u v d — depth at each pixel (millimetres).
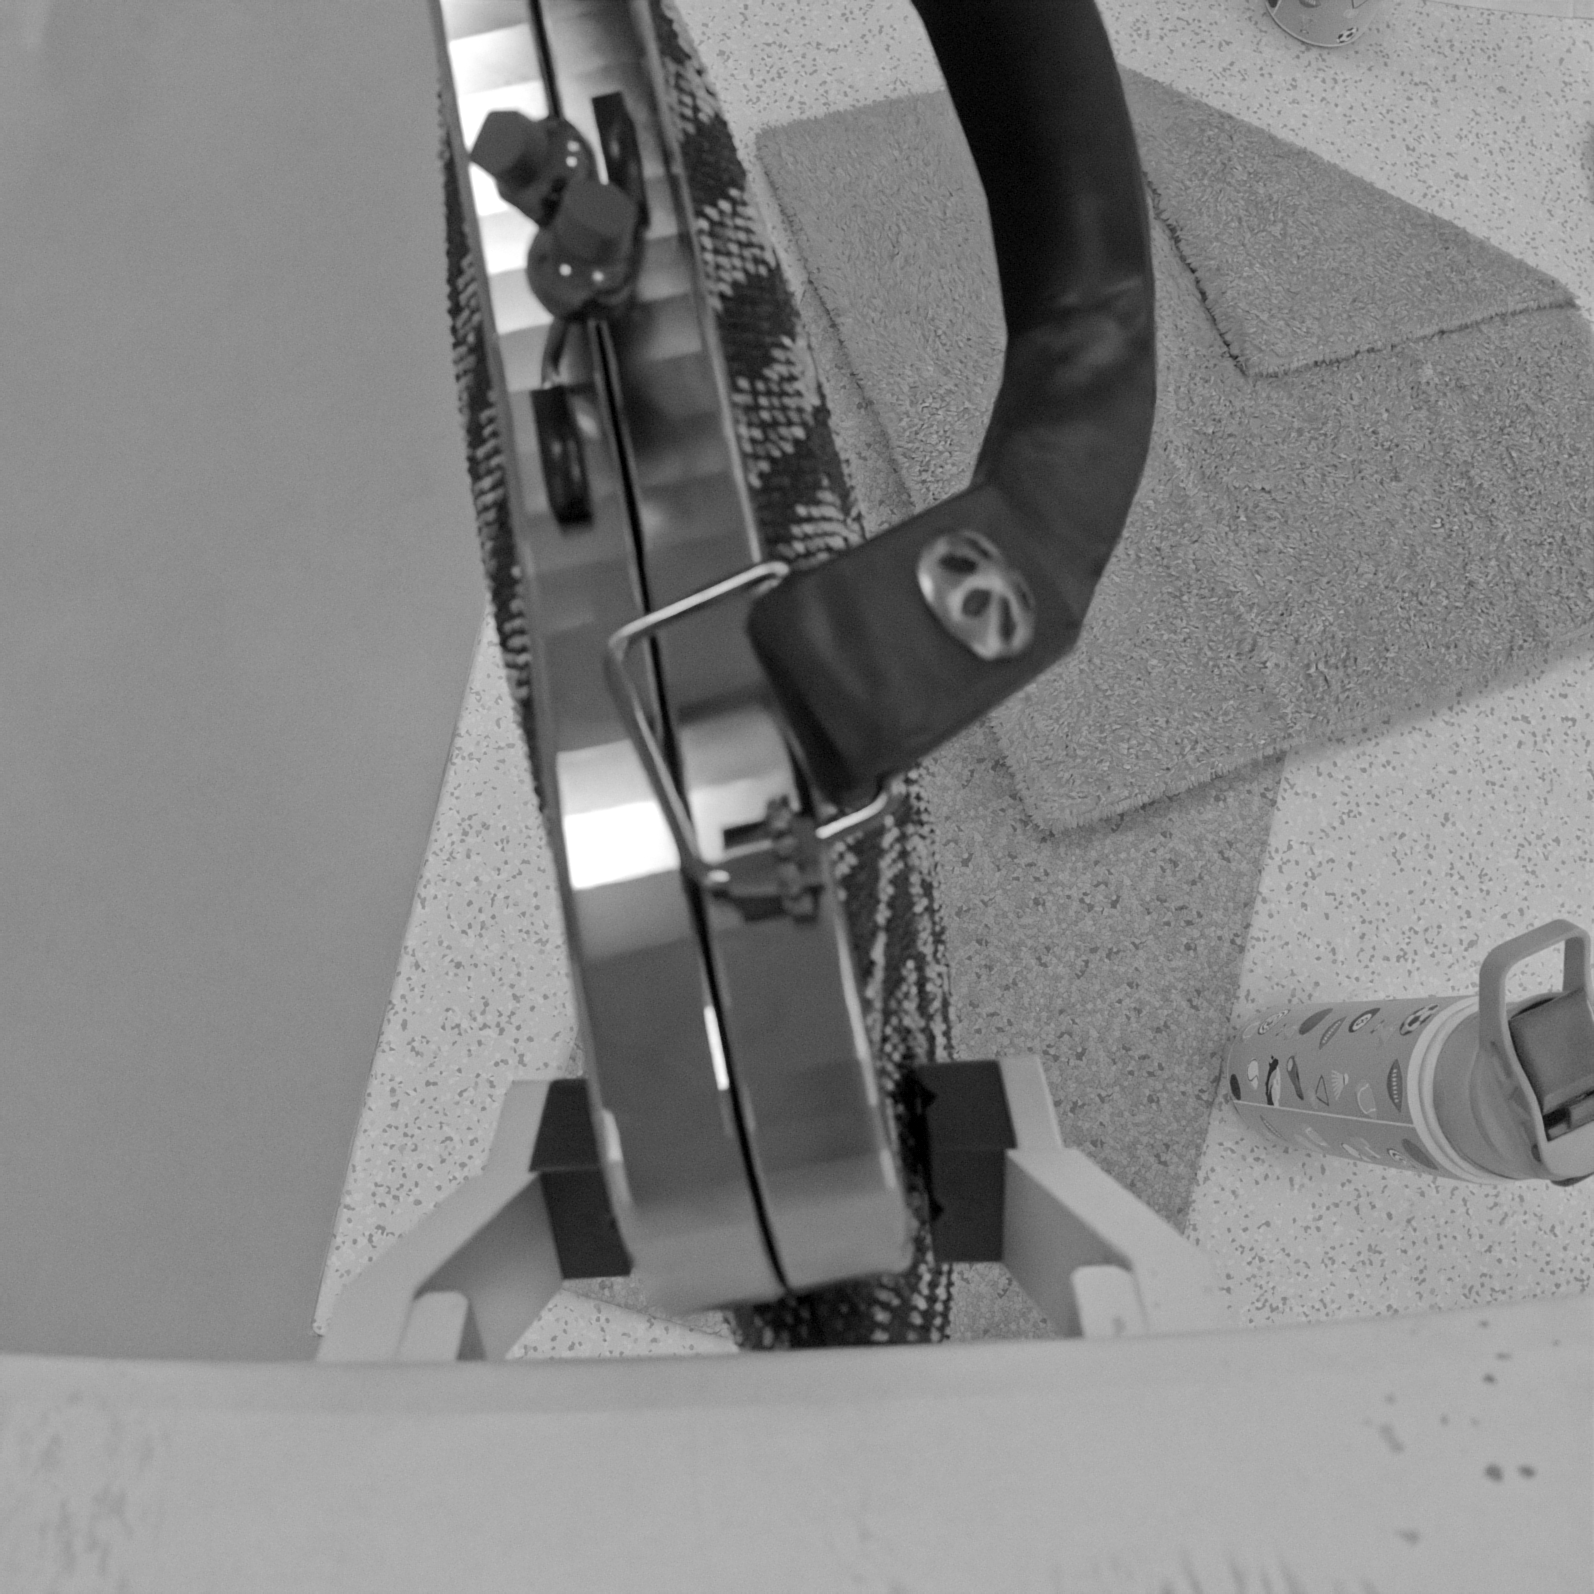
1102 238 134
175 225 1436
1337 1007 501
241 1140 1257
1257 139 638
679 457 114
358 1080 1272
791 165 628
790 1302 130
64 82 1470
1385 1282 554
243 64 1479
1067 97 127
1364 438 612
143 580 1358
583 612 108
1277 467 604
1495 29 677
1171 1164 556
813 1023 94
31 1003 1274
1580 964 369
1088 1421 99
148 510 1372
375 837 1316
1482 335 627
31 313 1412
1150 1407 100
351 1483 98
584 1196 142
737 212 146
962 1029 564
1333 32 656
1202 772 571
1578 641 611
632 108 122
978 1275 546
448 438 1398
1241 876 581
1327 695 581
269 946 1293
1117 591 588
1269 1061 522
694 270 119
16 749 1321
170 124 1462
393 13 1497
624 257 102
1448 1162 404
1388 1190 561
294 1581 91
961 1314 542
